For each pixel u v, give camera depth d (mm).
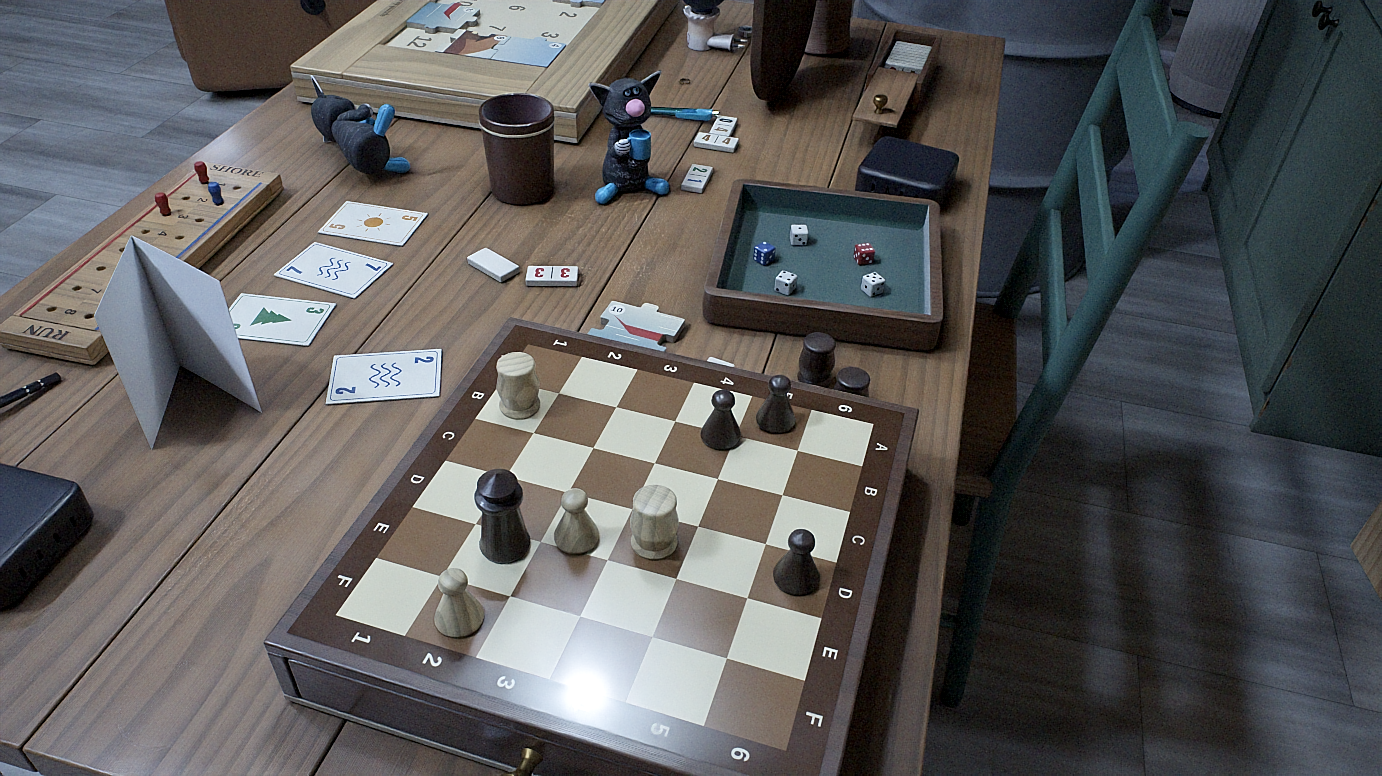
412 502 669
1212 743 1454
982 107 1285
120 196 2448
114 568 698
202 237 965
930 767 1411
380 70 1193
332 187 1084
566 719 555
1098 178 1152
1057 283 1205
